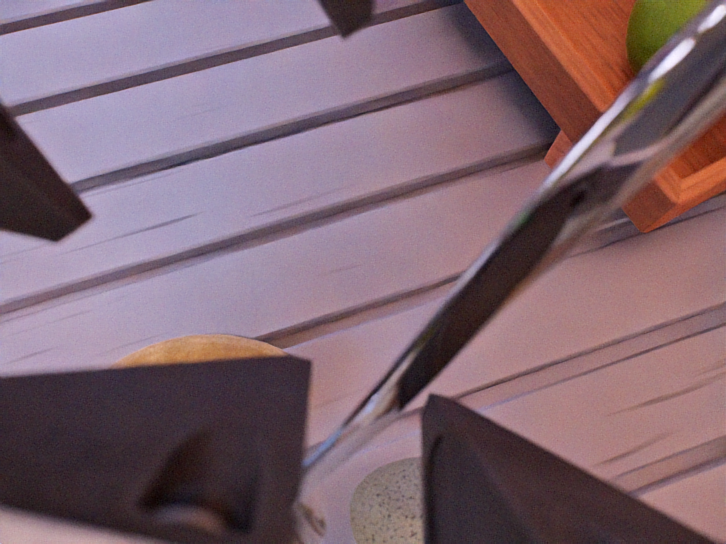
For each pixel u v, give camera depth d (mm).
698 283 287
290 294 280
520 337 276
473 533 64
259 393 69
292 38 334
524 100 319
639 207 256
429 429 93
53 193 71
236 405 62
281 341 284
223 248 300
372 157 306
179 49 325
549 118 316
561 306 281
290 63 324
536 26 263
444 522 76
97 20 330
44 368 266
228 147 315
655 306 282
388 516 204
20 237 286
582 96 255
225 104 314
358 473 254
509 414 264
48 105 321
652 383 270
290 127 317
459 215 296
